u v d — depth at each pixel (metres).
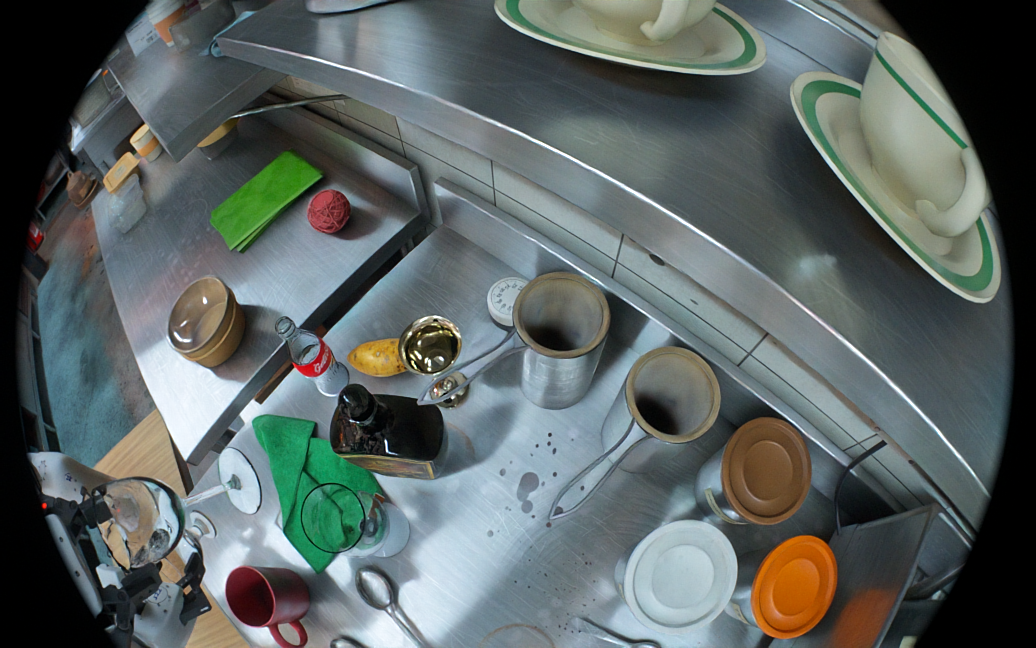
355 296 1.139
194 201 0.831
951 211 0.084
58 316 1.820
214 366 0.644
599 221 0.520
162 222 0.814
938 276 0.097
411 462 0.454
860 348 0.108
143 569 0.214
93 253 2.028
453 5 0.207
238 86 0.354
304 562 0.514
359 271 0.720
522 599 0.497
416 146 0.660
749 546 0.506
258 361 0.645
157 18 0.428
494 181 0.601
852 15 0.154
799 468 0.431
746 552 0.503
